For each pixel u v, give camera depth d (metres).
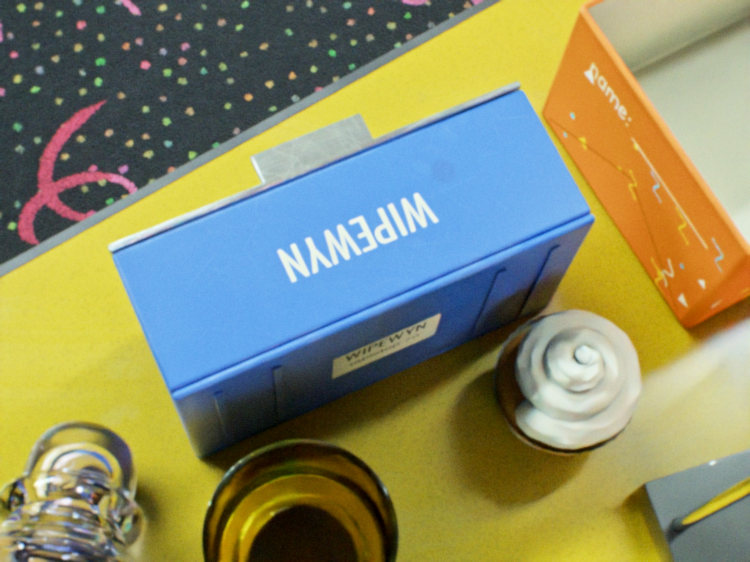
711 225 0.535
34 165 1.431
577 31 0.565
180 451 0.582
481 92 0.651
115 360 0.595
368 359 0.547
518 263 0.515
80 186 1.425
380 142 0.516
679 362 0.607
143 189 0.624
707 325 0.614
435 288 0.496
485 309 0.555
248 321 0.487
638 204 0.591
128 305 0.604
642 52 0.642
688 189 0.539
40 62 1.475
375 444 0.587
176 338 0.483
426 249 0.500
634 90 0.543
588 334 0.538
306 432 0.587
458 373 0.600
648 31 0.620
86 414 0.586
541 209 0.508
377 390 0.596
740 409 0.600
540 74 0.656
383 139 0.516
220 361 0.481
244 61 1.487
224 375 0.479
